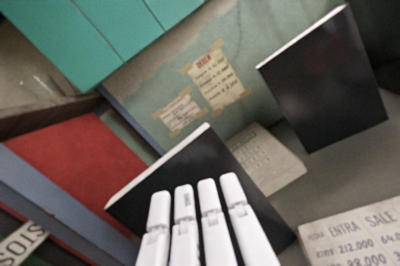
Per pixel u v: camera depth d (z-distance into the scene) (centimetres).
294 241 22.1
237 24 43.0
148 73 48.0
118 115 52.2
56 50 32.1
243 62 46.4
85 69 33.7
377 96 26.2
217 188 17.9
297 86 27.1
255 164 34.3
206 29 43.6
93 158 40.3
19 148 29.2
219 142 16.9
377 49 29.0
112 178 41.5
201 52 45.7
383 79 32.1
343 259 17.0
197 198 17.8
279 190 30.1
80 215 25.4
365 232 17.6
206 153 16.8
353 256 16.7
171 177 16.7
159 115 52.6
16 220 28.8
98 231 26.2
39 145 32.1
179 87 49.3
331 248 18.3
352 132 29.3
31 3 29.9
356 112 27.6
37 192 22.8
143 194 16.6
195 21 42.9
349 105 27.3
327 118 28.8
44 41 31.4
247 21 42.7
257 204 19.5
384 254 15.5
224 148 17.1
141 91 50.0
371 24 27.1
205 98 50.3
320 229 20.4
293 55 25.2
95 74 34.3
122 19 33.4
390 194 19.7
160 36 36.0
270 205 20.0
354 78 25.4
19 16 29.9
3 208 27.5
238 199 11.4
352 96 26.6
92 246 24.9
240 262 21.1
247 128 46.0
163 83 49.0
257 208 19.6
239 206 11.2
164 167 16.3
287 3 41.2
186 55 46.0
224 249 8.4
